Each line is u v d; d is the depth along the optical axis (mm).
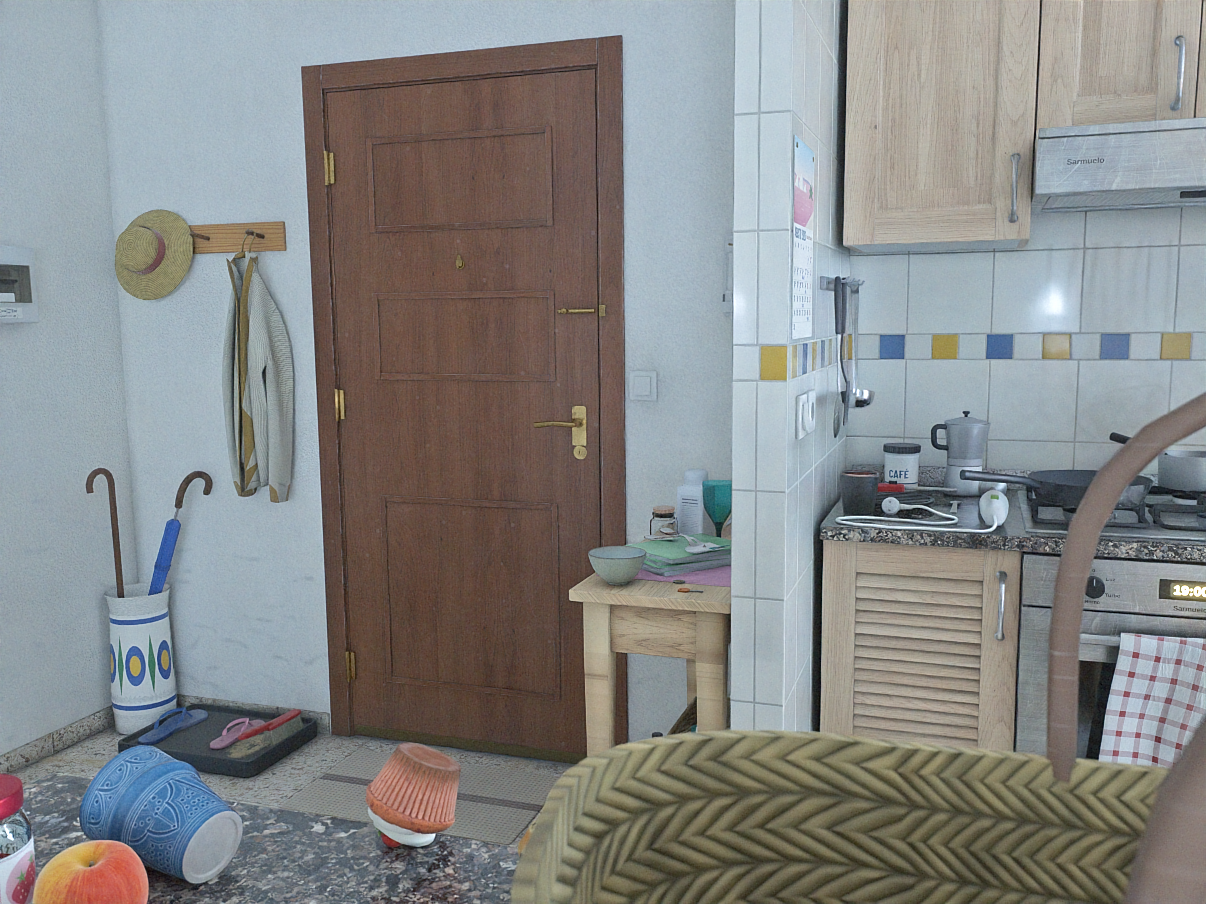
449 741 3379
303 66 3239
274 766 3276
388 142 3185
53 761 3339
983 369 2725
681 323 2968
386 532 3358
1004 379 2711
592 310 3028
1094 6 2257
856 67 2421
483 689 3313
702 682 2119
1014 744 2274
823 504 2463
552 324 3087
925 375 2773
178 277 3422
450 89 3104
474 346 3182
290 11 3243
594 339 3056
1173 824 170
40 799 974
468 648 3318
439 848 874
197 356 3515
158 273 3436
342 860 857
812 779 429
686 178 2913
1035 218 2642
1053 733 399
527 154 3052
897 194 2429
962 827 411
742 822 428
